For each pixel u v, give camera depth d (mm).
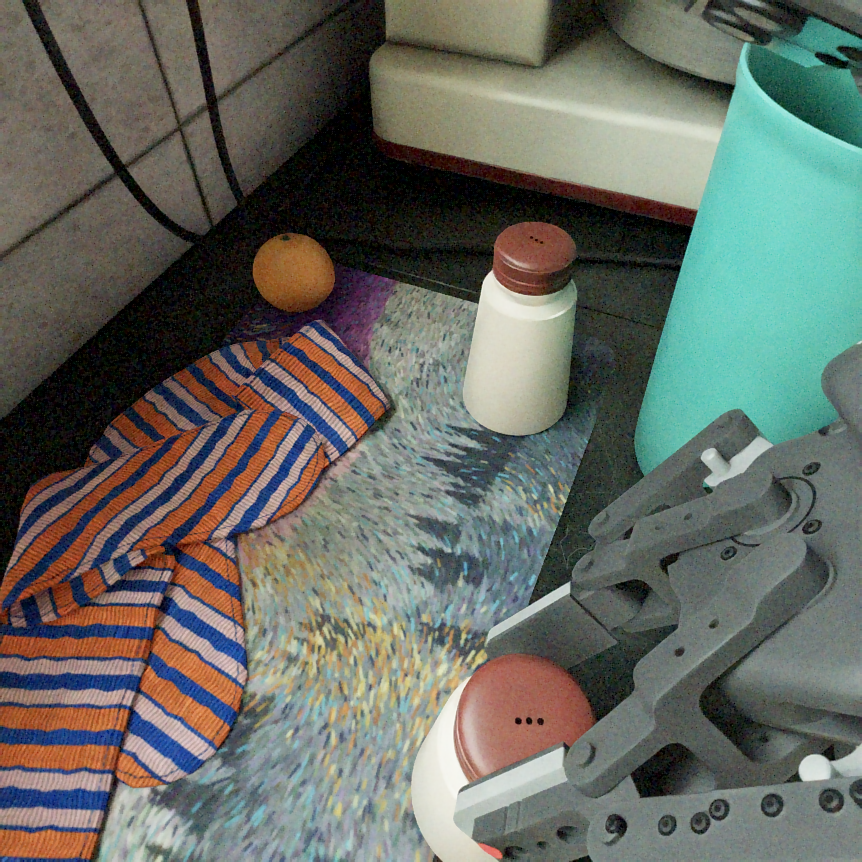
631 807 118
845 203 183
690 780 136
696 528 157
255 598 306
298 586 309
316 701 276
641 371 396
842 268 195
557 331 314
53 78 339
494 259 302
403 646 291
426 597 305
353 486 345
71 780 255
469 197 517
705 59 397
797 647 118
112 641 287
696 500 166
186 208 460
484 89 454
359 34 593
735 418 191
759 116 195
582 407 377
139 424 369
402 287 446
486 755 164
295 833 246
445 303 435
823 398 233
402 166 547
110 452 357
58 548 303
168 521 318
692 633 132
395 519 332
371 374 395
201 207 474
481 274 456
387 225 494
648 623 187
